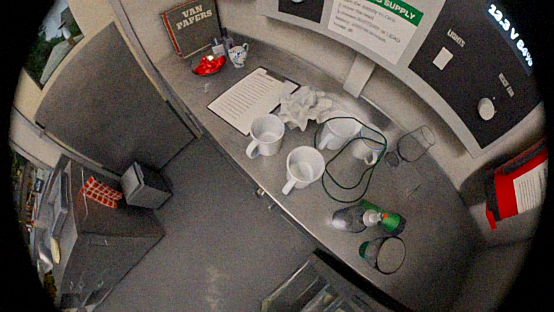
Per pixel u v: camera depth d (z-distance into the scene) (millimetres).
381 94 393
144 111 822
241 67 625
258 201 1247
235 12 529
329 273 599
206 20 566
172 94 938
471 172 233
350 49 364
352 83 410
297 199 394
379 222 205
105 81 455
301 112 512
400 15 154
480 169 198
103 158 675
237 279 960
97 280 386
